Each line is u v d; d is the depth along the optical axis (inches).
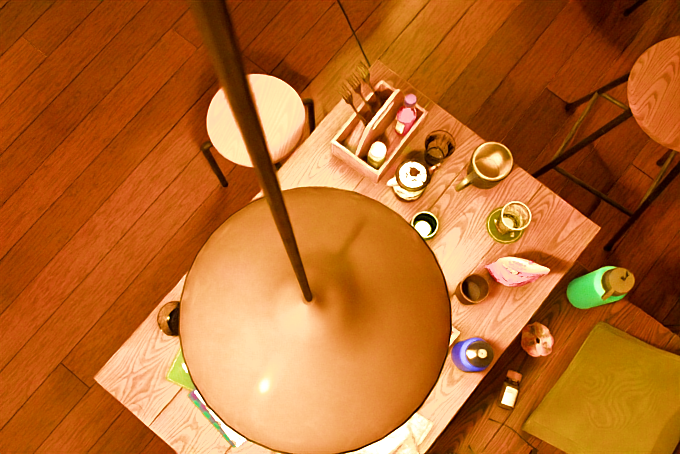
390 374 27.83
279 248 27.98
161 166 98.71
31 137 99.57
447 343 30.29
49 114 100.27
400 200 67.23
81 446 91.05
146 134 99.67
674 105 68.83
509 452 73.93
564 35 102.80
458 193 67.42
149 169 98.62
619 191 98.01
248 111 6.70
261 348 26.96
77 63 101.84
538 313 76.88
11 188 98.05
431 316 28.91
